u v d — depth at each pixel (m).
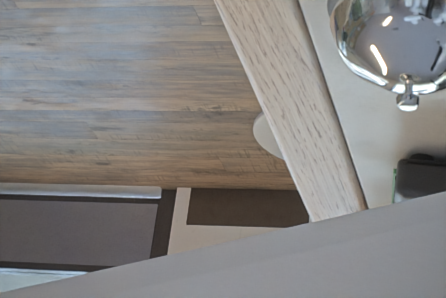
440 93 0.729
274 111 0.775
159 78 2.745
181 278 0.116
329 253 0.113
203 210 3.225
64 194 3.401
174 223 3.232
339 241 0.114
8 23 2.609
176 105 2.852
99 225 3.322
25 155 3.211
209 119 2.894
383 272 0.109
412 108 0.614
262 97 0.761
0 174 3.346
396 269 0.109
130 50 2.649
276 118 0.783
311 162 0.834
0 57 2.749
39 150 3.172
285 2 0.661
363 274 0.110
